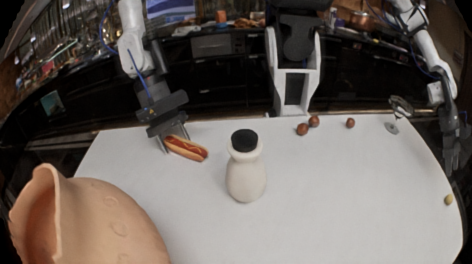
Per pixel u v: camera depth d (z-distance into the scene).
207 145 0.495
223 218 0.335
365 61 1.434
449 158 0.219
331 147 0.461
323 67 1.507
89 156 0.472
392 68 1.453
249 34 1.274
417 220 0.236
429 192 0.277
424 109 1.886
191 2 1.637
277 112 0.651
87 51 1.448
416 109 1.879
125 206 0.167
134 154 0.477
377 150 0.434
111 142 0.523
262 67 1.507
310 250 0.267
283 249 0.276
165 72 0.400
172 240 0.295
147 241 0.147
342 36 1.259
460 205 0.521
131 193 0.376
